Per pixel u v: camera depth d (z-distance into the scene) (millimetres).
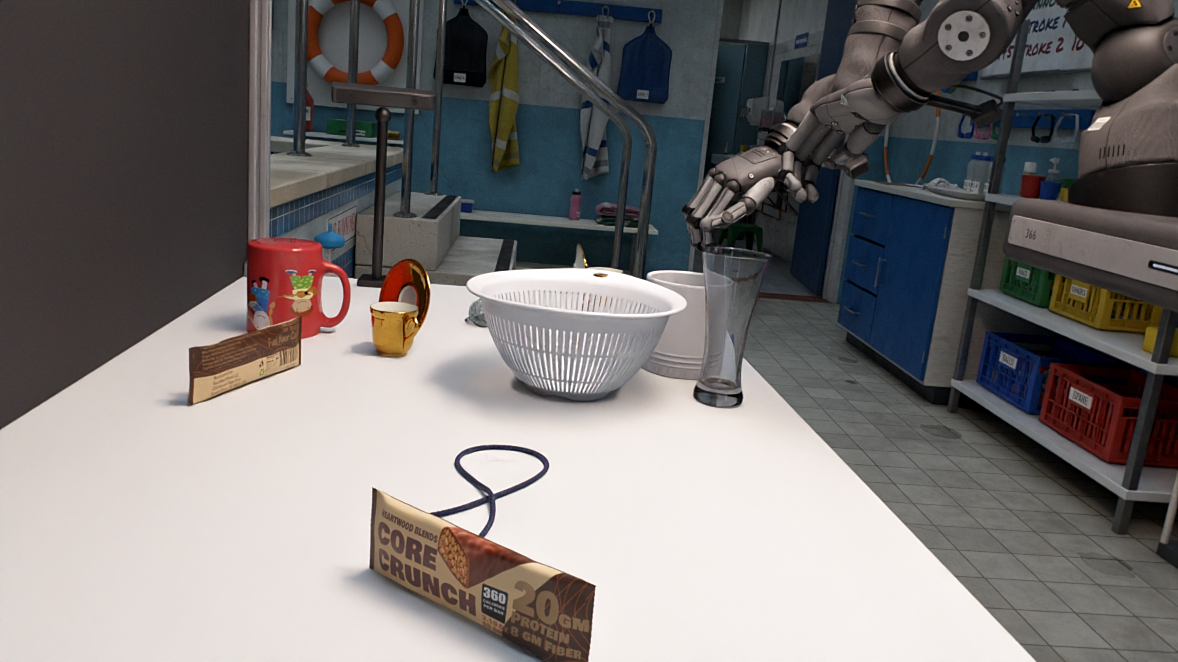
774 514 780
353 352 1160
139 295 1110
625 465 861
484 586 553
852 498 830
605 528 724
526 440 903
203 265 1345
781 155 1040
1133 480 2597
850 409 3632
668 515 759
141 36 1063
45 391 890
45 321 880
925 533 2526
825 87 1133
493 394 1040
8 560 599
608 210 5538
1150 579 2367
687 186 5735
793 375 4071
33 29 821
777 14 8621
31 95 826
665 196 5743
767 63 8948
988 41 832
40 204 855
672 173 5713
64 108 889
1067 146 3782
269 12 1510
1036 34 4057
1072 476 3088
